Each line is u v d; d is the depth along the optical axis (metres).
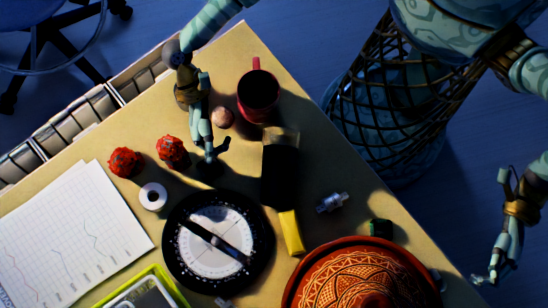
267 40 2.559
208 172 1.515
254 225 1.503
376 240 1.452
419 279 1.436
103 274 1.474
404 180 2.325
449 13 1.322
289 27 2.571
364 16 2.588
